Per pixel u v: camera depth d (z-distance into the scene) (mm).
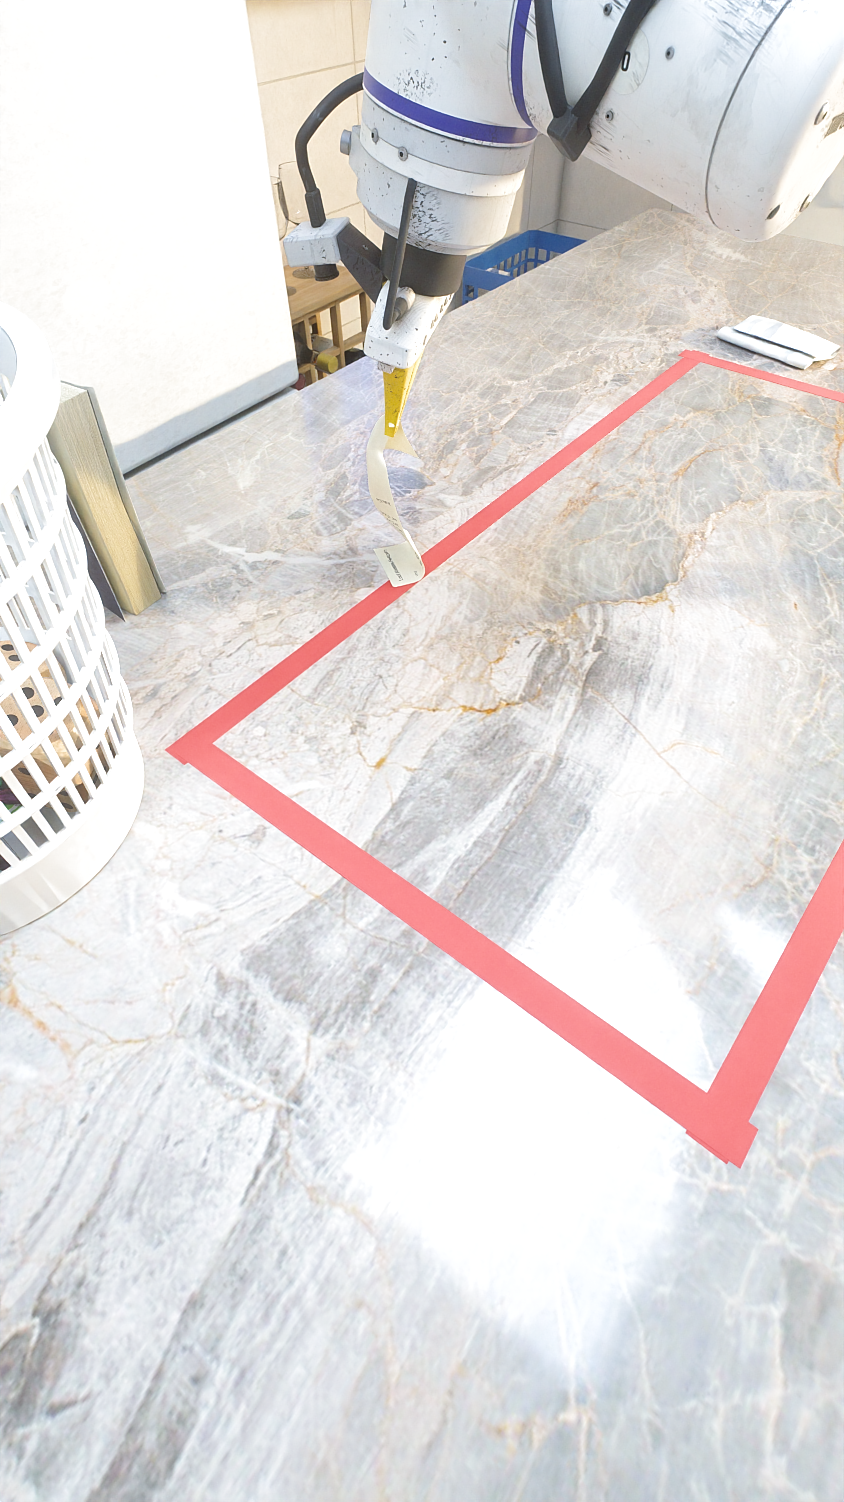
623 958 423
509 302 1039
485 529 691
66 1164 359
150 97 714
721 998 407
